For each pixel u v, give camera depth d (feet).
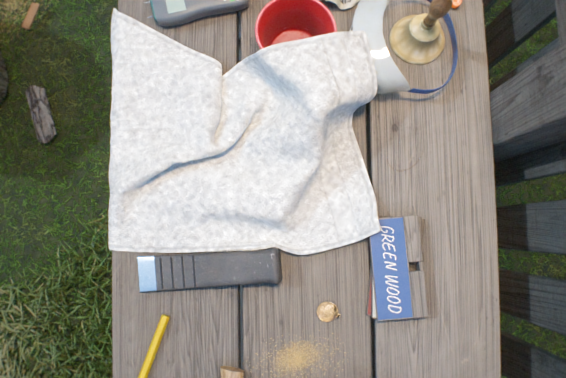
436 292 2.554
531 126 2.196
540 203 2.763
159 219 2.572
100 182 5.354
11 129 5.412
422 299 2.474
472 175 2.606
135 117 2.624
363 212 2.540
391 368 2.522
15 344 5.206
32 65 5.474
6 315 5.134
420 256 2.493
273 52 2.319
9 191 5.351
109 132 5.401
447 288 2.556
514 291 3.084
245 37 2.679
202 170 2.563
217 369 2.527
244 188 2.486
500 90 2.512
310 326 2.543
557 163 2.564
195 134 2.543
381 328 2.540
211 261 2.496
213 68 2.591
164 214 2.562
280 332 2.542
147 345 2.539
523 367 2.942
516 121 2.341
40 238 5.305
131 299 2.560
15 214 5.329
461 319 2.541
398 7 2.689
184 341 2.540
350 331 2.540
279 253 2.534
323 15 2.412
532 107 2.178
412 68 2.658
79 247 5.294
